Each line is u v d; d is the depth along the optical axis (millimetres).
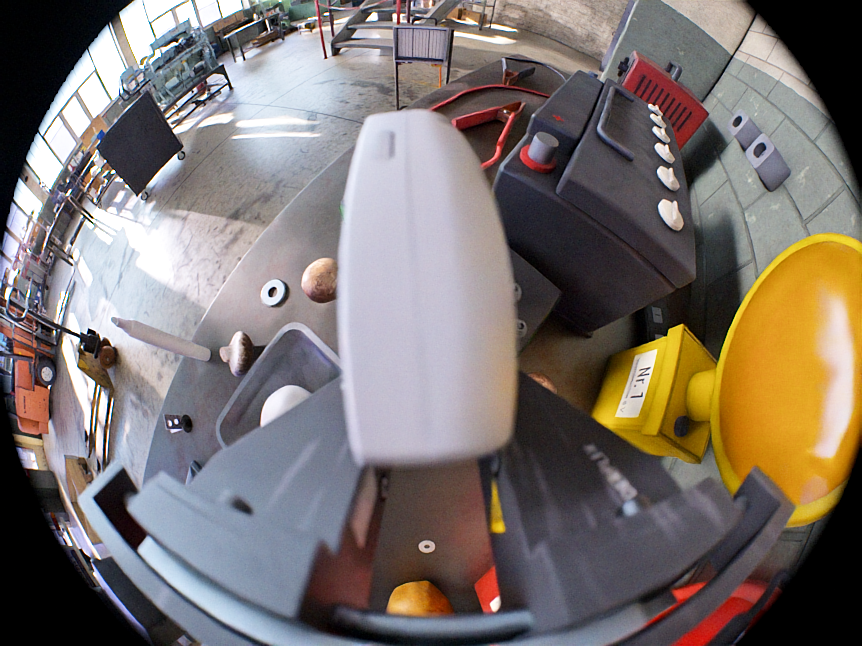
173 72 970
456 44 2289
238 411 226
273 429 52
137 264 1144
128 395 873
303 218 314
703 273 328
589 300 230
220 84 1835
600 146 155
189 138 1601
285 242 303
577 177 139
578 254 193
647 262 153
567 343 288
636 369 220
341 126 1543
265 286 282
